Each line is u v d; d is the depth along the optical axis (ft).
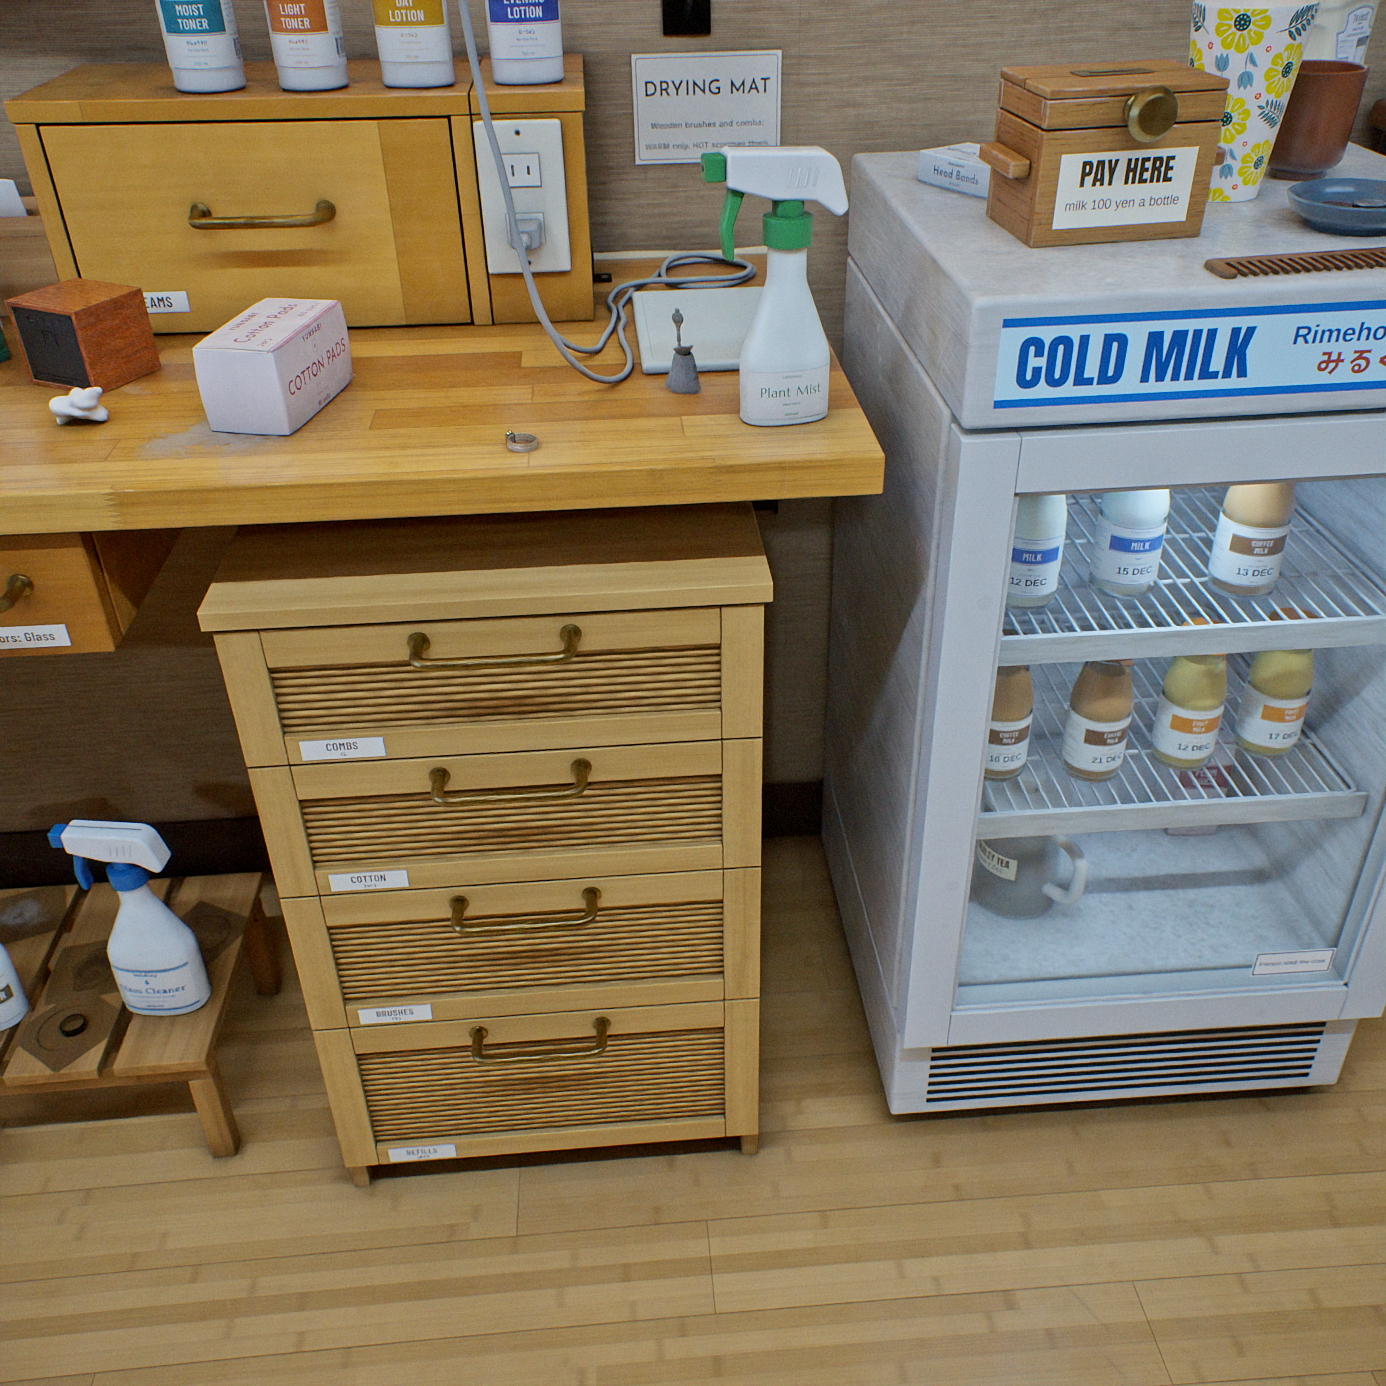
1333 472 3.132
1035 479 3.079
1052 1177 4.304
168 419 3.223
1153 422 3.081
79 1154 4.448
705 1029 3.989
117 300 3.353
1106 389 2.983
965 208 3.507
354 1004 3.800
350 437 3.114
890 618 3.912
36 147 3.465
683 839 3.583
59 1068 4.100
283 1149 4.444
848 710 4.736
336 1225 4.200
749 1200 4.246
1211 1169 4.324
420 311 3.764
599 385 3.382
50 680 5.080
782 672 5.325
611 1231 4.162
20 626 3.083
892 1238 4.127
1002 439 3.018
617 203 4.294
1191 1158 4.360
